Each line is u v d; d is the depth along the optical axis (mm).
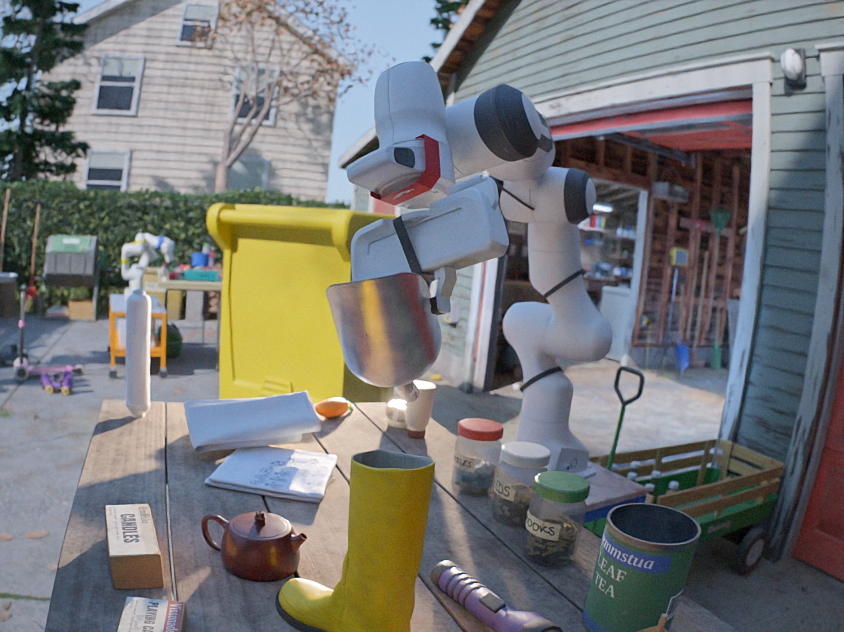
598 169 5988
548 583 701
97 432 1011
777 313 2313
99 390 3803
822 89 2000
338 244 2656
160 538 692
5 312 5790
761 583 2009
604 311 7143
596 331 1210
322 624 543
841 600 1785
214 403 1071
